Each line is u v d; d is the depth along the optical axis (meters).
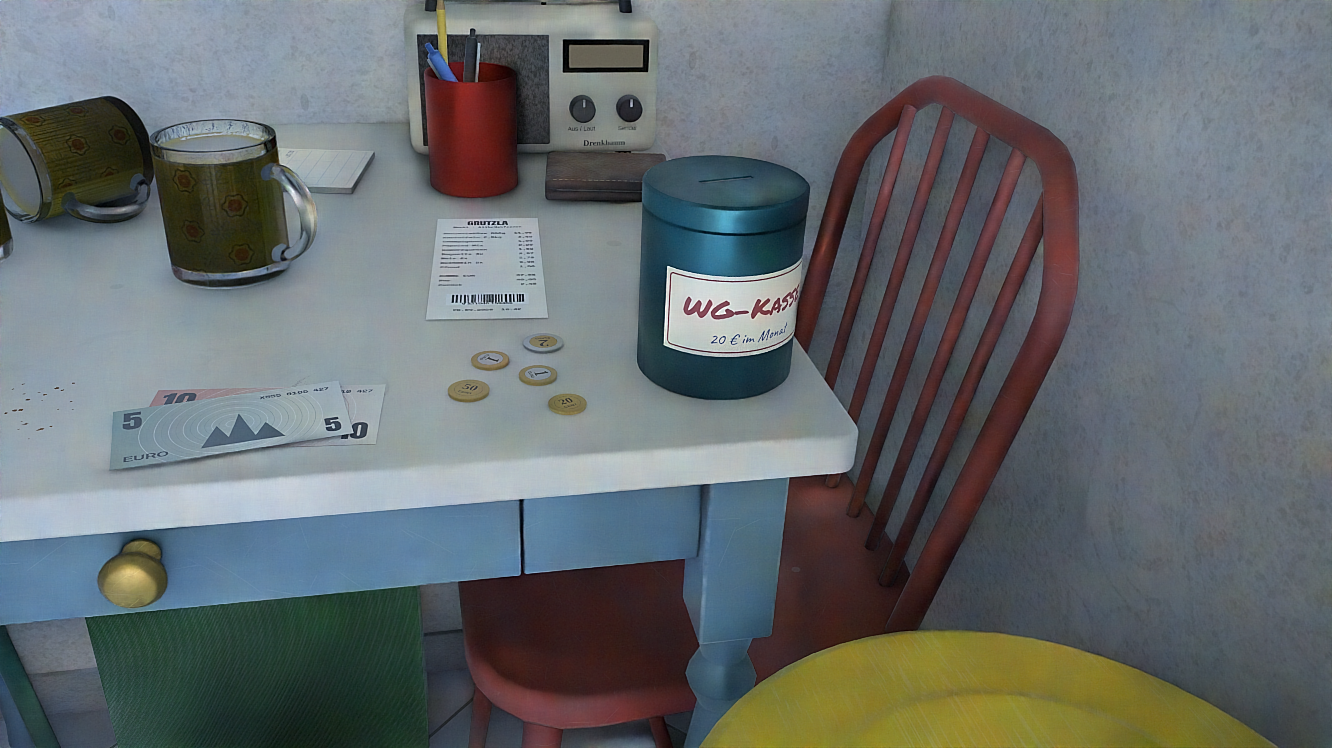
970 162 0.929
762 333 0.642
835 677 0.645
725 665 0.746
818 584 0.986
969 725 0.605
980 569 1.081
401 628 1.260
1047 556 0.959
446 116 0.919
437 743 1.389
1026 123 0.857
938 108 1.111
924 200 1.002
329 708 1.286
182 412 0.615
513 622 0.924
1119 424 0.847
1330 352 0.643
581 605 0.947
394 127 1.126
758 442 0.619
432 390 0.653
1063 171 0.806
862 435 1.362
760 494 0.672
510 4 1.124
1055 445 0.936
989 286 1.031
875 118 1.068
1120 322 0.838
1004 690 0.635
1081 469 0.901
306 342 0.700
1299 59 0.653
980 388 1.060
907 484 1.239
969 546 1.101
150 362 0.668
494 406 0.640
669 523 0.685
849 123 1.260
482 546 0.662
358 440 0.600
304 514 0.578
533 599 0.951
